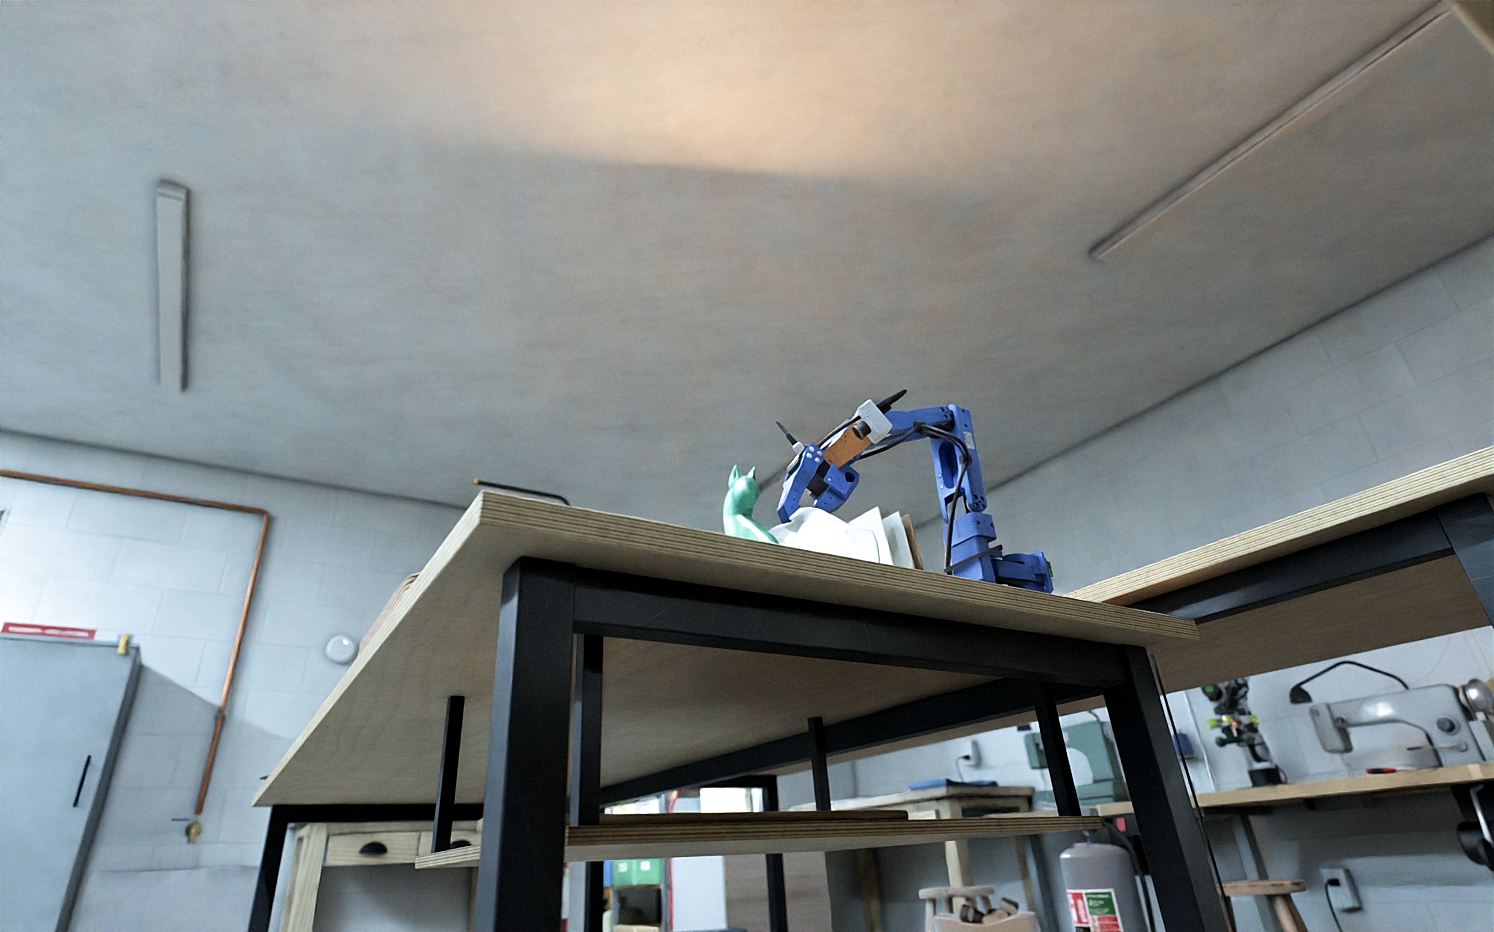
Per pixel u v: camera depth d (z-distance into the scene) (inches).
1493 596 28.05
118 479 140.42
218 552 143.74
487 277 107.04
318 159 88.53
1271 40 81.32
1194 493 137.65
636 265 106.41
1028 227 103.71
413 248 101.52
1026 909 148.84
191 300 108.17
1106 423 152.15
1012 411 146.26
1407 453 112.81
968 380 136.06
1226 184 98.72
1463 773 84.91
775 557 23.61
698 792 254.90
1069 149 92.58
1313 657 53.59
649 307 114.38
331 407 133.60
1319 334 125.77
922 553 190.89
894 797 151.06
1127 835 114.37
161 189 89.55
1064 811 31.46
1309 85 86.39
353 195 93.34
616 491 167.99
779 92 83.86
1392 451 114.38
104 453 140.98
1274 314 123.50
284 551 149.51
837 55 80.38
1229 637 47.22
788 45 79.14
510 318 115.02
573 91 82.53
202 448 143.51
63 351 116.64
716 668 33.95
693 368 128.69
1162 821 30.78
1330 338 124.30
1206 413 138.70
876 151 91.43
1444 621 46.35
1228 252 110.05
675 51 79.10
